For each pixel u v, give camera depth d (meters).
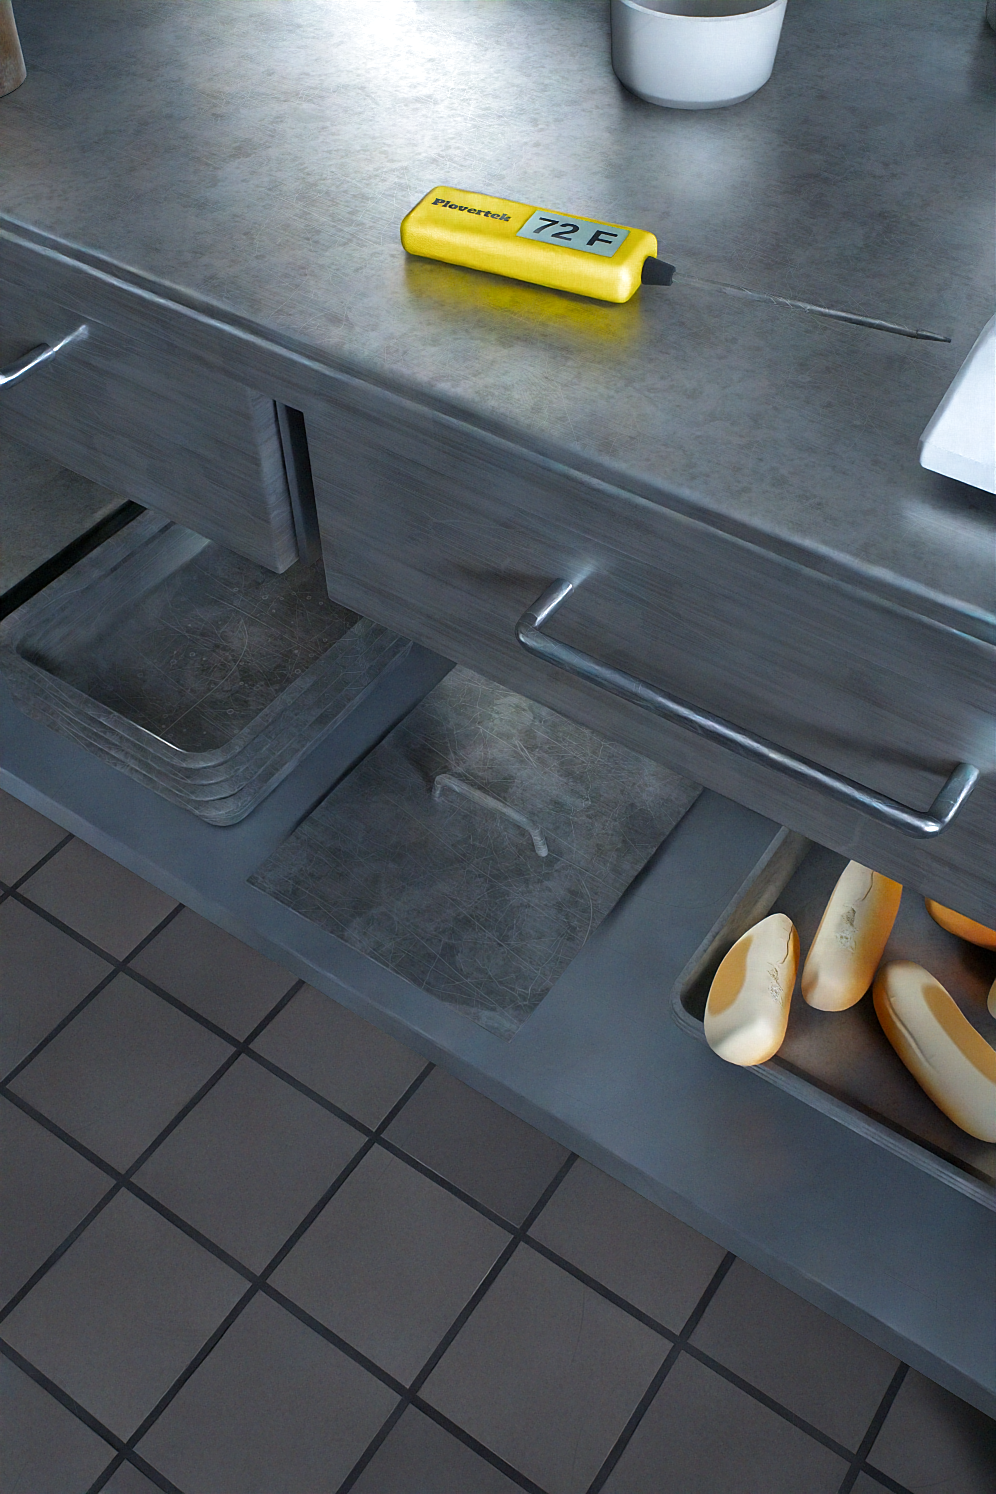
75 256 0.616
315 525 0.712
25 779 1.242
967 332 0.559
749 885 1.117
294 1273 1.206
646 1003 1.091
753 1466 1.105
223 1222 1.236
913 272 0.588
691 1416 1.129
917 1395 1.138
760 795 0.609
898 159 0.651
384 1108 1.305
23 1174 1.266
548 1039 1.071
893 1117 1.010
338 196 0.633
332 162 0.654
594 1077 1.050
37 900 1.460
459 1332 1.173
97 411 0.723
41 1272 1.209
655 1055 1.061
